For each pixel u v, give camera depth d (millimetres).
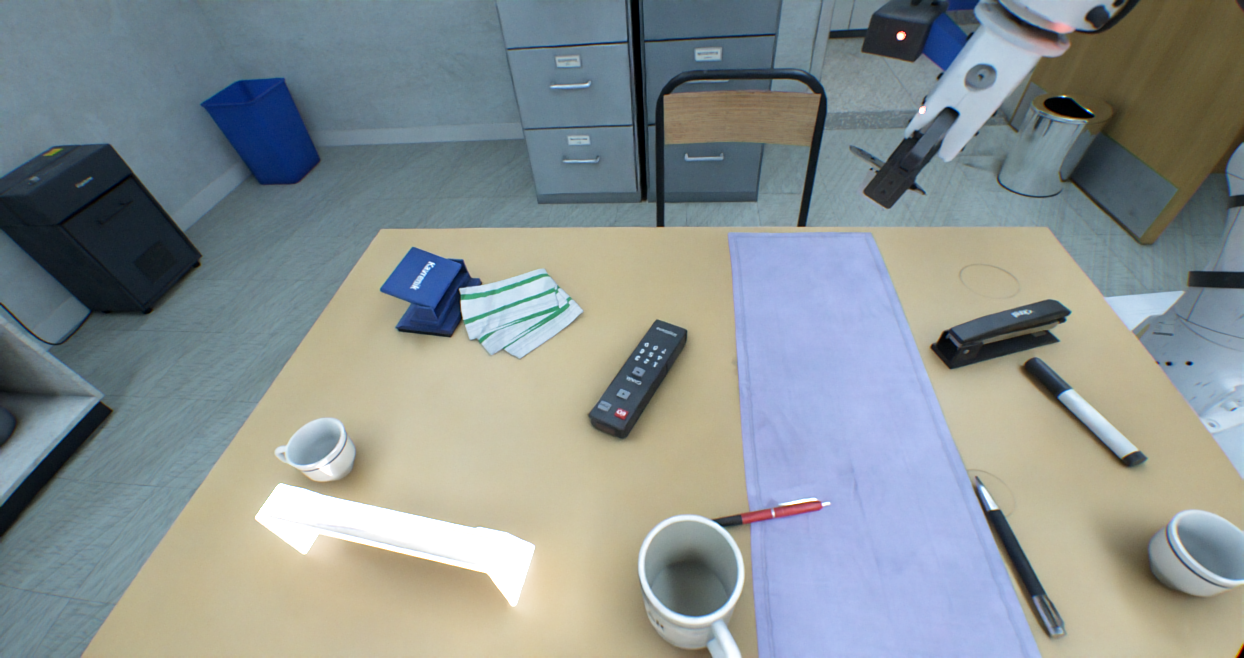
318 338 747
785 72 1092
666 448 574
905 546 478
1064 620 428
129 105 2214
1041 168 1991
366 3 2427
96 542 1372
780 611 450
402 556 514
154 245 2045
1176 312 712
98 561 1334
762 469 545
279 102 2547
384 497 561
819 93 1103
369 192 2570
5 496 1381
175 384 1757
